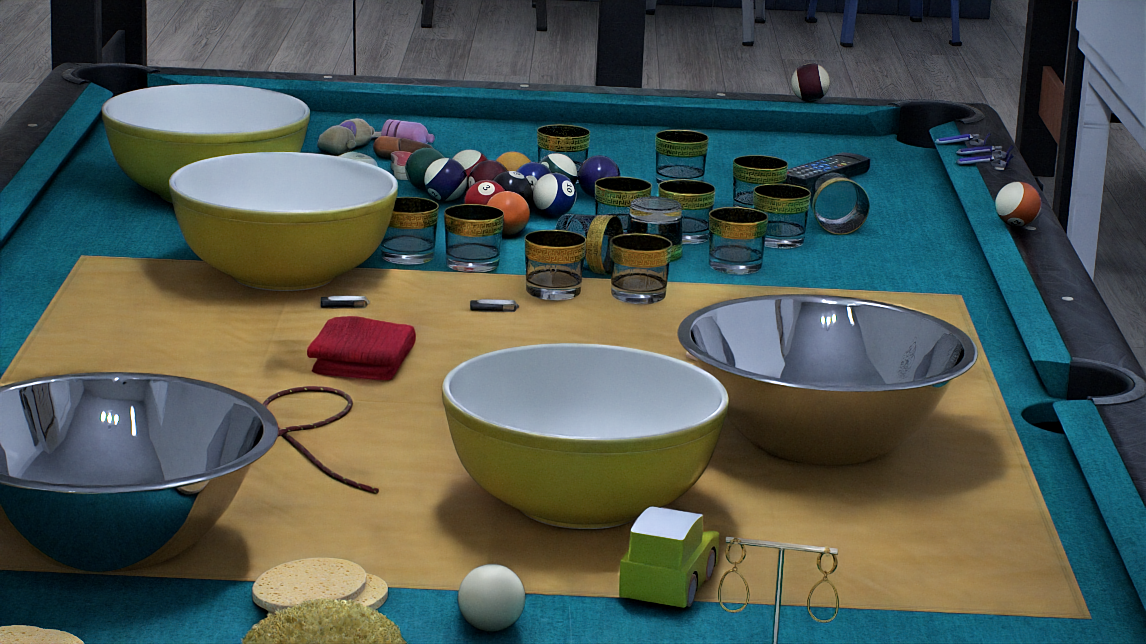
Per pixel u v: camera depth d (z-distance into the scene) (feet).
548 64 25.350
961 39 27.220
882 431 8.619
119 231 10.986
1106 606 7.809
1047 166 21.542
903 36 27.240
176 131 11.030
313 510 8.241
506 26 26.895
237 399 8.103
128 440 8.236
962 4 28.187
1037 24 21.187
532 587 7.760
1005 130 12.829
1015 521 8.395
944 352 9.015
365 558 7.908
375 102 12.994
